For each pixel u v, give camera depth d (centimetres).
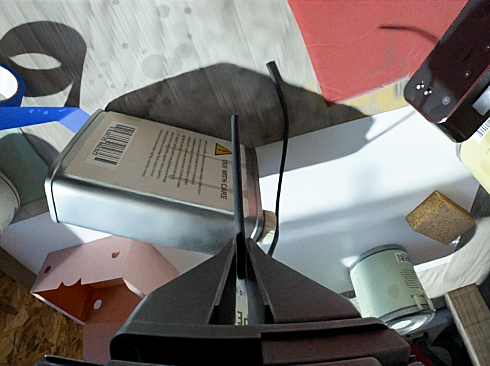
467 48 18.8
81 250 38.9
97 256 36.4
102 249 37.2
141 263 36.5
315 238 40.8
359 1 20.4
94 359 40.1
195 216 20.2
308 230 39.5
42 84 23.8
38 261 43.9
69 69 23.1
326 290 7.1
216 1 20.5
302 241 41.1
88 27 20.9
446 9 20.2
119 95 25.4
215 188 22.2
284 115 27.2
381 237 41.7
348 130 28.9
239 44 22.9
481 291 316.4
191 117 27.4
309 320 5.7
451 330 430.3
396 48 22.9
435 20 21.0
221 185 22.7
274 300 6.6
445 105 19.9
